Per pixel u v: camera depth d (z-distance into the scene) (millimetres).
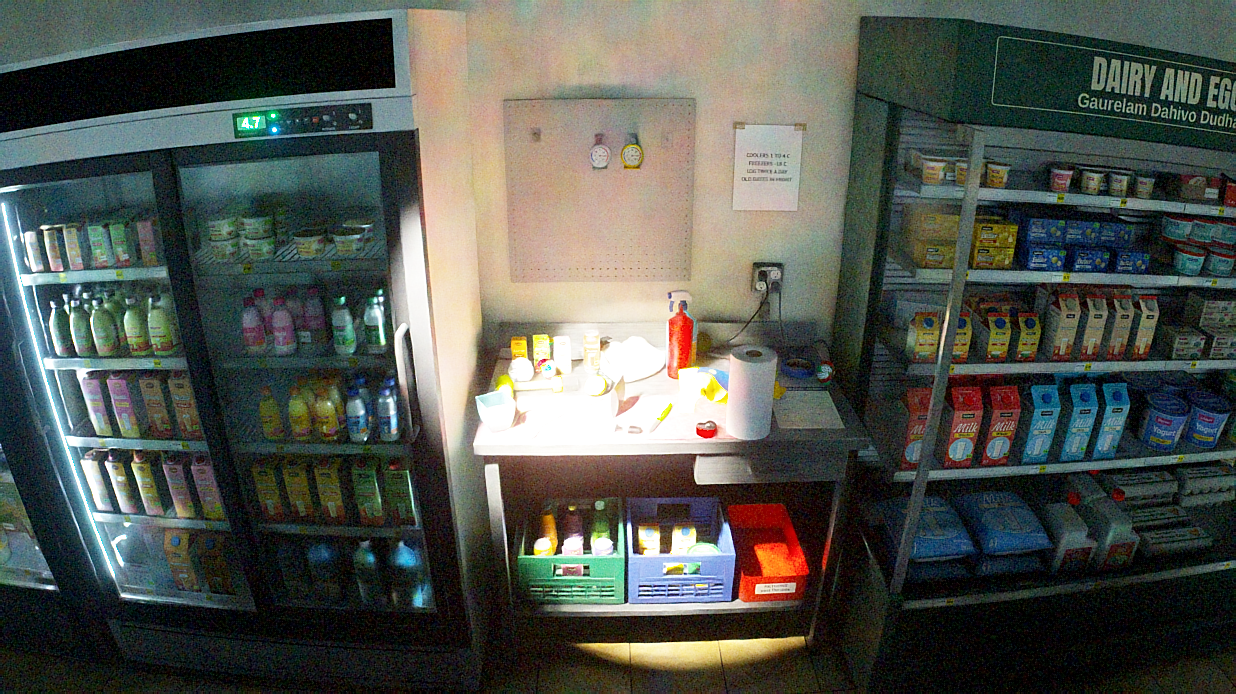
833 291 2628
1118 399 2112
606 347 2536
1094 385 2136
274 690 2289
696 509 2658
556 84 2333
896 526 2235
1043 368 2084
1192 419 2223
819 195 2490
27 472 1935
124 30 2187
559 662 2475
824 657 2475
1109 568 2188
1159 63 1584
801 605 2409
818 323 2675
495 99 2347
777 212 2512
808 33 2277
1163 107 1629
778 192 2478
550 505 2561
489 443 2083
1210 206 1966
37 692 2119
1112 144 1675
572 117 2351
